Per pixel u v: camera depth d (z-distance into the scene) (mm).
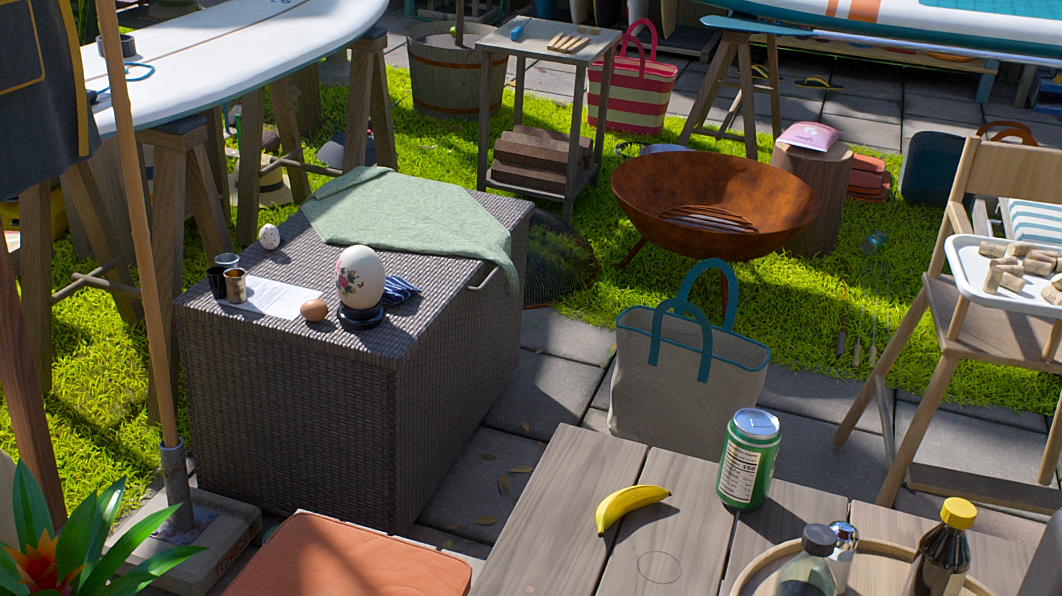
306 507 2130
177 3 5150
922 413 1972
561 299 3141
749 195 3351
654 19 6309
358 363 1889
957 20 3425
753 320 3081
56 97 1704
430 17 6226
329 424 1991
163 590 2007
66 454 2357
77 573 1554
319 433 2013
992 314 2039
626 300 3155
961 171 2069
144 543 2021
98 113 2053
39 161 1687
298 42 2660
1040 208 3122
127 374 2657
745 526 1195
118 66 1586
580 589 1088
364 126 3091
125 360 2714
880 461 2528
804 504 1238
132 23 5017
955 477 1982
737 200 3366
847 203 4007
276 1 3009
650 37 5894
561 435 1329
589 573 1110
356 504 2073
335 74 4912
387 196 2474
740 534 1182
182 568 1967
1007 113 5213
